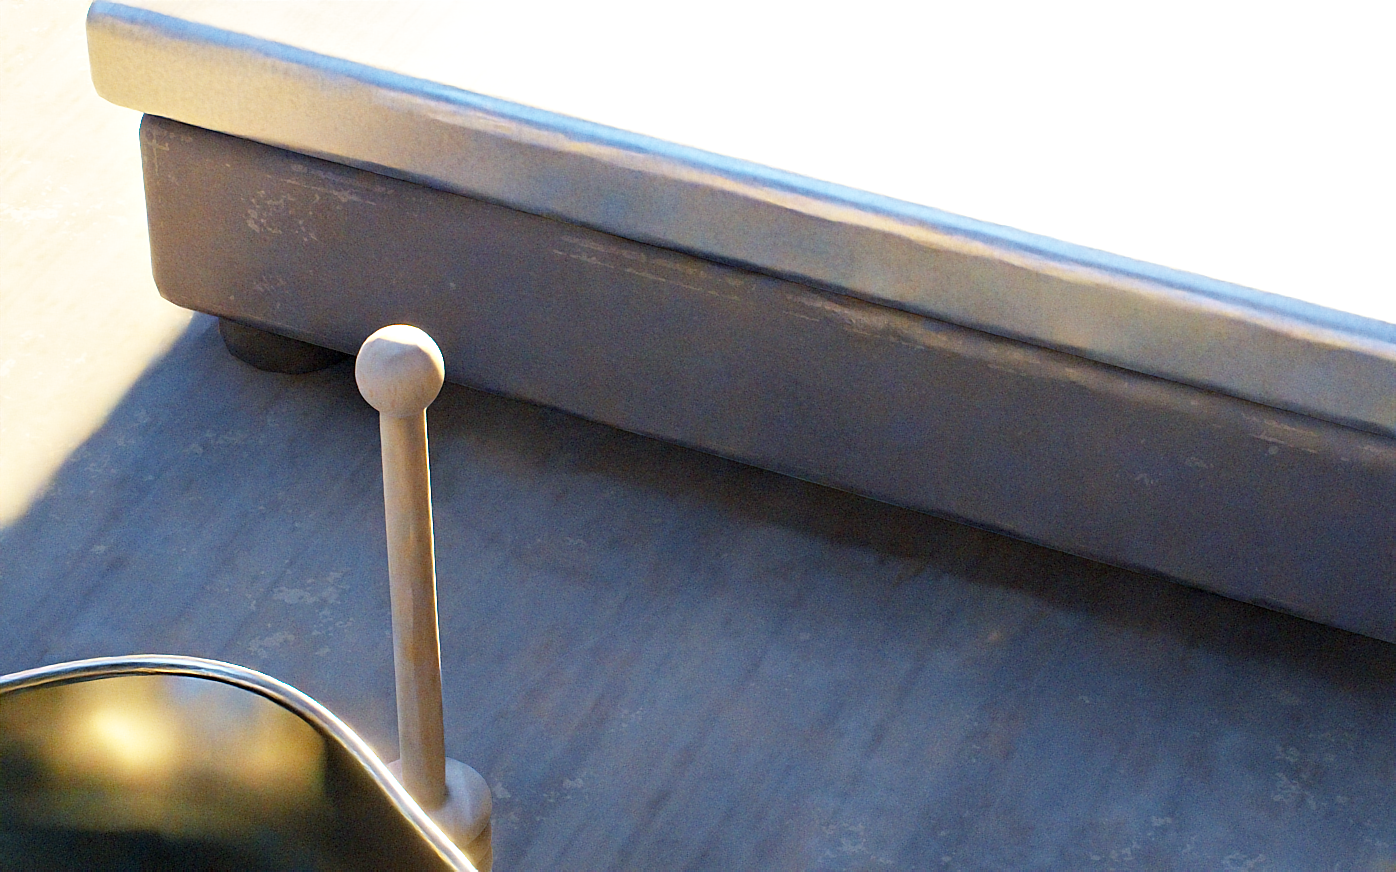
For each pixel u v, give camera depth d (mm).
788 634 644
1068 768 619
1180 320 595
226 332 701
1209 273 593
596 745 622
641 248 640
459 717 627
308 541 662
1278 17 652
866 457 644
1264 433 607
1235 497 617
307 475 676
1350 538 612
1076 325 603
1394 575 613
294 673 635
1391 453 600
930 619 648
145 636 642
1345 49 644
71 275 722
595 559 659
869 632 645
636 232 629
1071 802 613
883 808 612
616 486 675
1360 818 611
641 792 614
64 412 690
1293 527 615
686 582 655
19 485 673
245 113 649
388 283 665
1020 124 625
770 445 651
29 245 730
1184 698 633
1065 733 626
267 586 653
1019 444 629
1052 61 640
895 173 614
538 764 619
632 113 626
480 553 660
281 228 668
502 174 633
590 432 687
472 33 645
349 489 673
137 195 743
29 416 689
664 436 660
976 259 604
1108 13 652
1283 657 641
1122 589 654
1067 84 634
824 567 658
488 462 680
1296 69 639
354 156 645
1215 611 650
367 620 646
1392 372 584
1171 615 649
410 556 543
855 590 653
